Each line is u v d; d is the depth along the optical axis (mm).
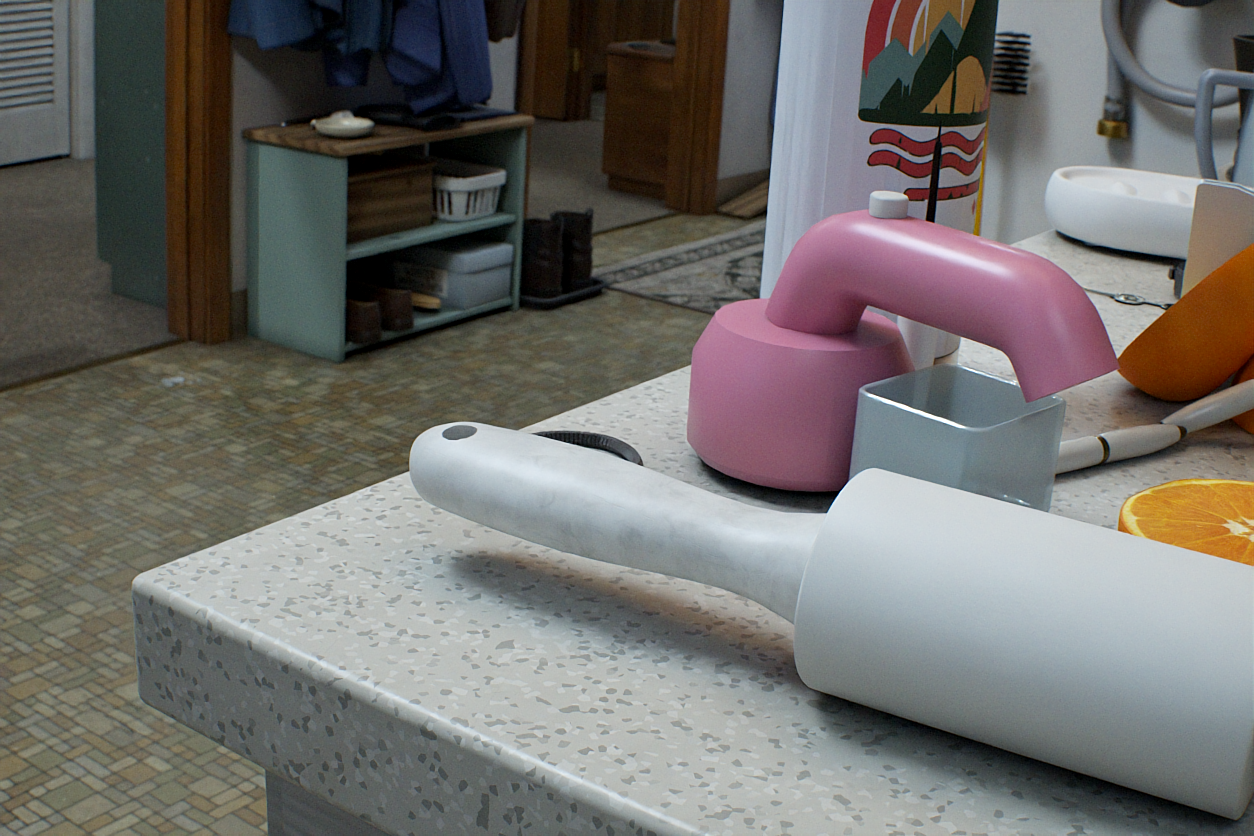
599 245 4439
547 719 357
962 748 353
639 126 5015
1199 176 1081
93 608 2253
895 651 340
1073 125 1853
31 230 4303
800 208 555
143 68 3505
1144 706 313
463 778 352
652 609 411
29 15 4978
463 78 3354
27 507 2567
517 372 3363
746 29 4817
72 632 2180
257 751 395
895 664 341
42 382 3142
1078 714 321
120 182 3643
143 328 3509
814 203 550
